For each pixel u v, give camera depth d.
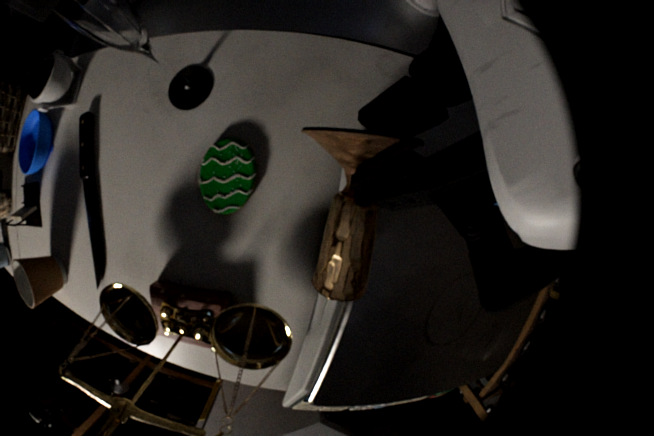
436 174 0.059
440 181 0.055
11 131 0.356
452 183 0.051
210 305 0.277
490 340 0.128
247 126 0.295
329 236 0.120
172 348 0.221
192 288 0.308
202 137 0.304
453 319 0.139
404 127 0.101
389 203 0.092
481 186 0.054
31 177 0.372
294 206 0.290
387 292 0.149
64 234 0.354
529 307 0.115
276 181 0.292
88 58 0.336
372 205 0.108
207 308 0.278
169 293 0.289
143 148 0.318
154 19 0.388
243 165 0.284
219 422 0.414
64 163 0.348
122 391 0.779
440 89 0.072
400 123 0.099
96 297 0.347
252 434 0.318
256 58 0.290
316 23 0.343
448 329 0.139
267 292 0.299
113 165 0.327
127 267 0.330
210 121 0.302
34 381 0.685
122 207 0.327
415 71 0.074
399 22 0.317
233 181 0.286
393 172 0.077
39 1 0.052
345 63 0.274
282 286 0.295
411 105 0.084
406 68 0.260
